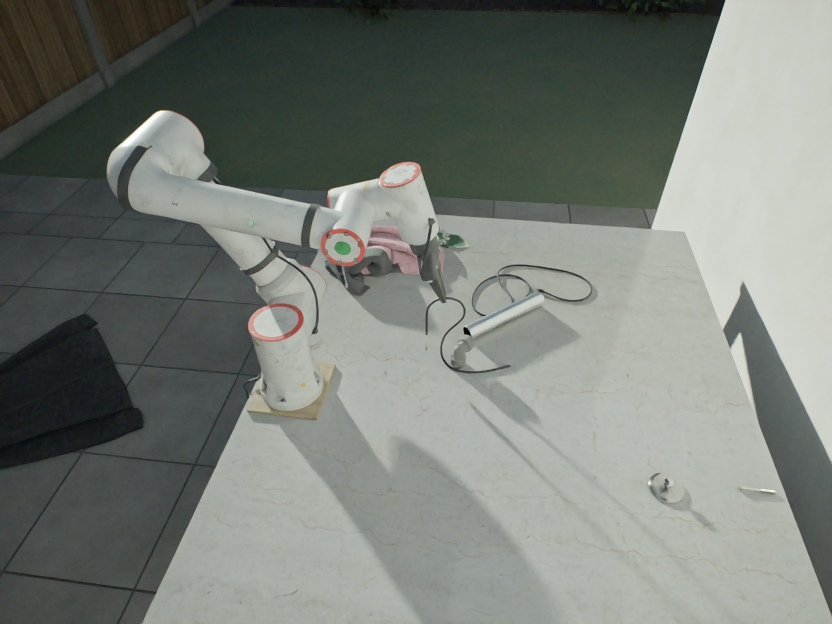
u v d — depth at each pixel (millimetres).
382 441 1197
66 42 4428
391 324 1473
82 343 2482
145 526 1849
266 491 1111
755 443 1182
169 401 2247
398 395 1292
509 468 1144
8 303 2718
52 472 2006
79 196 3488
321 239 960
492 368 1352
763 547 1014
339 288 1588
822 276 1298
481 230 1802
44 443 2085
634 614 932
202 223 968
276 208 950
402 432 1214
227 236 1142
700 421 1227
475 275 1626
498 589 965
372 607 945
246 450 1184
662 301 1530
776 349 1471
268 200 956
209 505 1090
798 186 1426
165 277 2857
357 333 1449
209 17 6582
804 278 1369
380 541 1032
